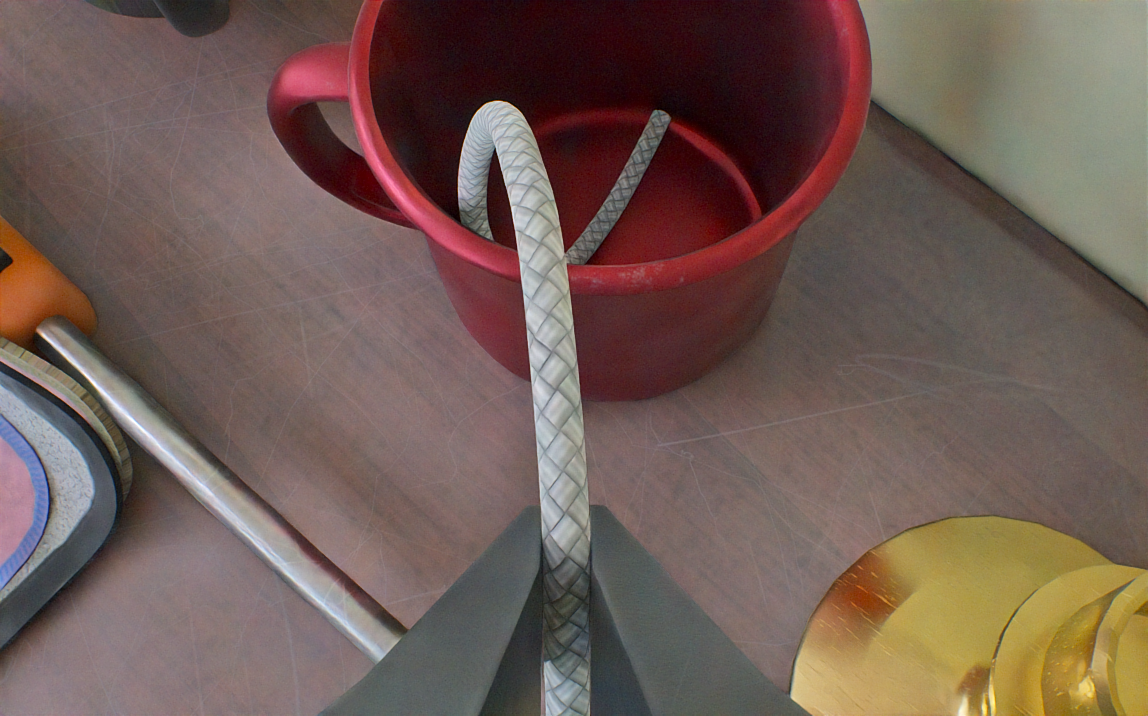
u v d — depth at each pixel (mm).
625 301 202
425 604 249
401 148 211
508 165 129
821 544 249
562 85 275
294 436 263
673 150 280
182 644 248
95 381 243
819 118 214
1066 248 271
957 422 257
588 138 282
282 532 231
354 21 300
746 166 276
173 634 249
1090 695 148
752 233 187
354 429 263
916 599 234
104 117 294
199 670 246
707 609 246
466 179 186
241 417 265
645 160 273
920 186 277
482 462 259
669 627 97
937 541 242
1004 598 232
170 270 278
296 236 280
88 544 251
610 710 104
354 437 262
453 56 239
